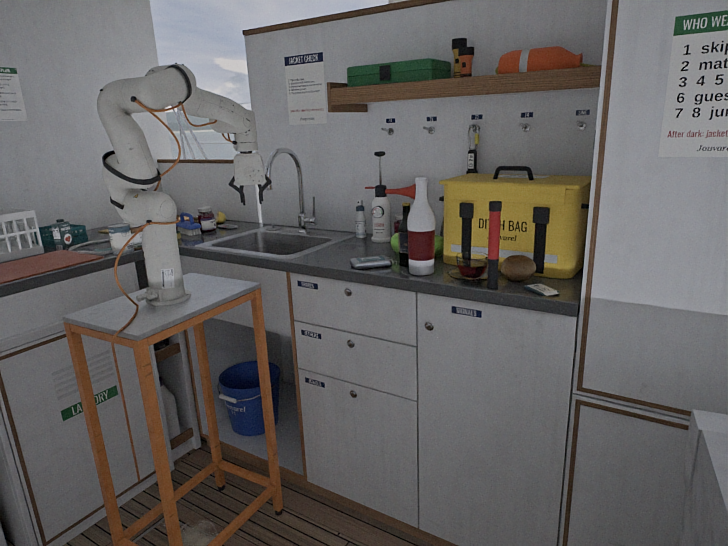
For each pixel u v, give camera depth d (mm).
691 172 1012
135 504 1931
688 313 1080
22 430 1593
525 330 1288
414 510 1657
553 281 1400
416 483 1621
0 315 1526
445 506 1582
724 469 709
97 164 2442
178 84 1316
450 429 1494
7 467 1584
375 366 1585
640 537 1268
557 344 1252
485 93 1466
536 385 1311
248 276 1790
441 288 1372
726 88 948
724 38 931
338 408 1722
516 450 1393
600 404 1234
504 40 1626
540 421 1332
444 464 1540
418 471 1614
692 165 1008
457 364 1422
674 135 1011
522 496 1422
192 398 2192
